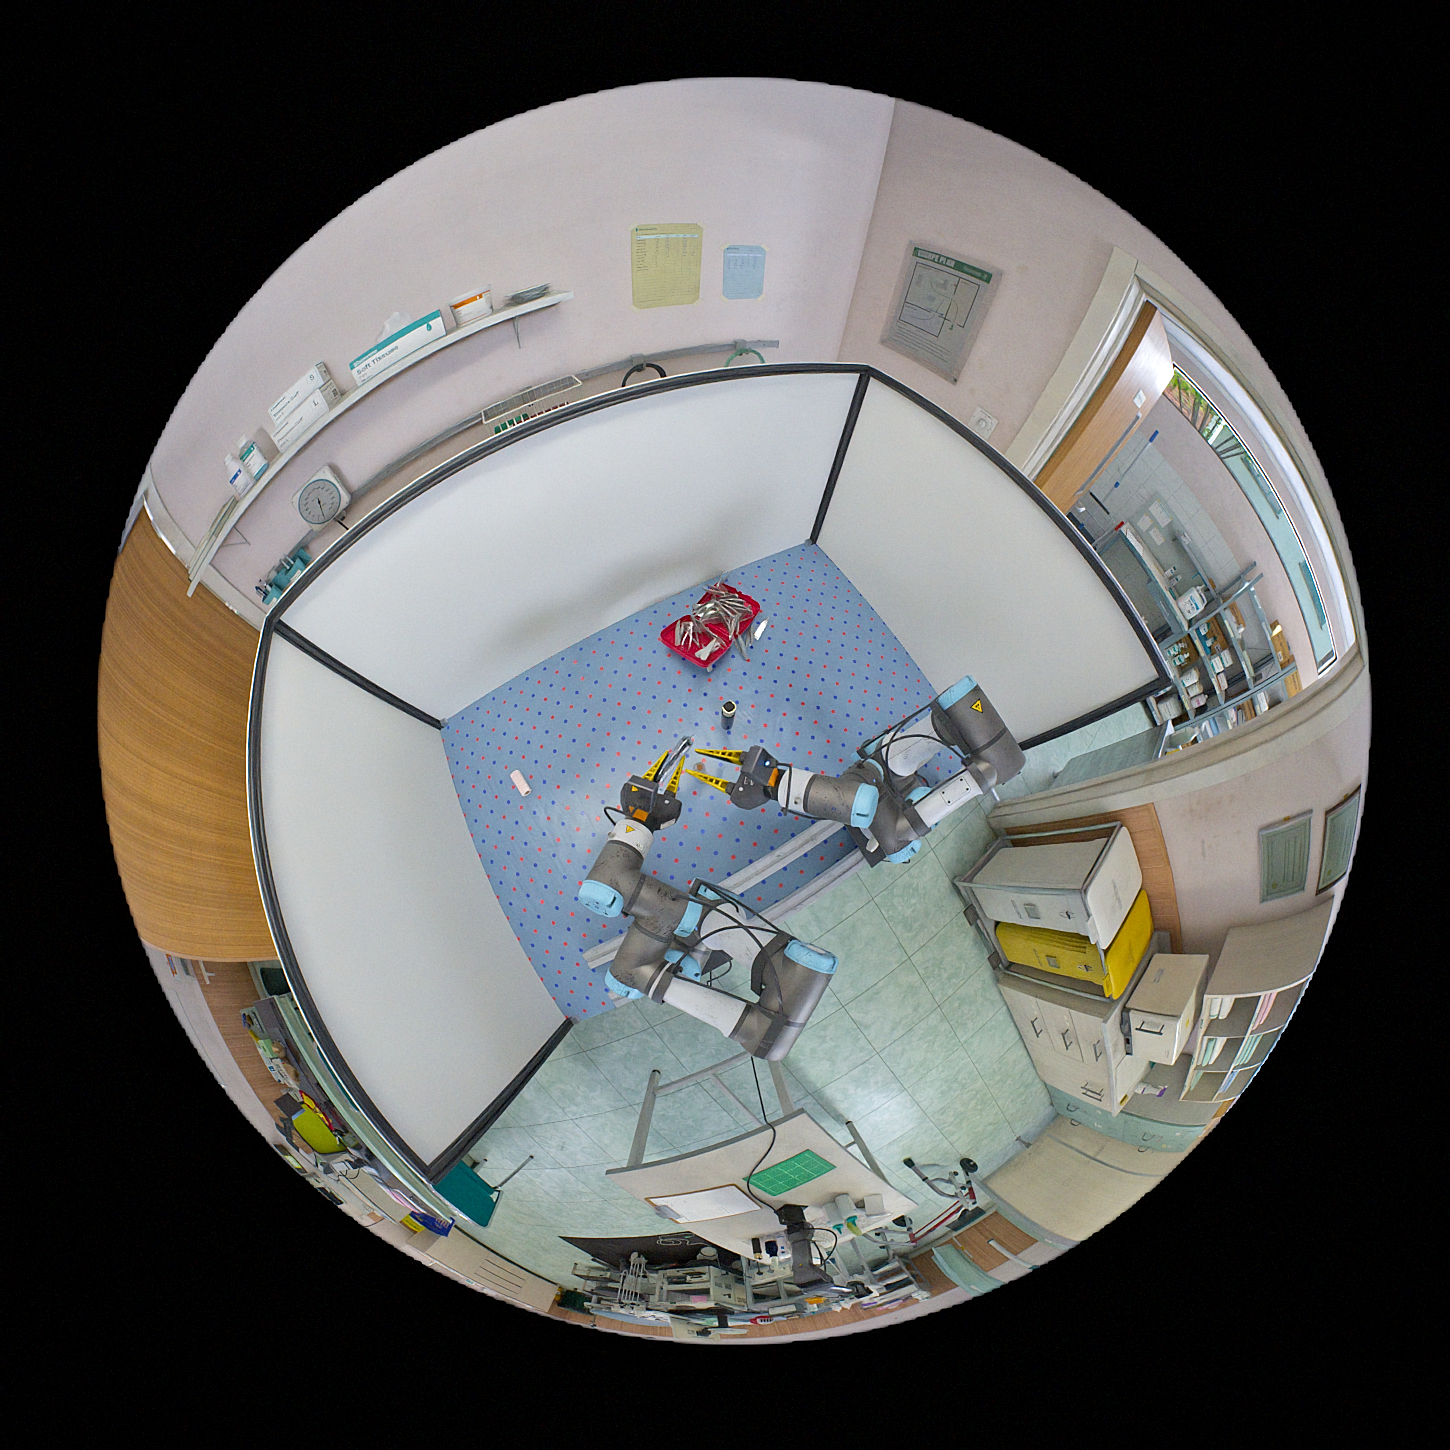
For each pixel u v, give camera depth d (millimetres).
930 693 998
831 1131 1026
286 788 263
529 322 486
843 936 1447
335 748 415
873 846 751
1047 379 468
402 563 449
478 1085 279
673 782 636
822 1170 485
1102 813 936
